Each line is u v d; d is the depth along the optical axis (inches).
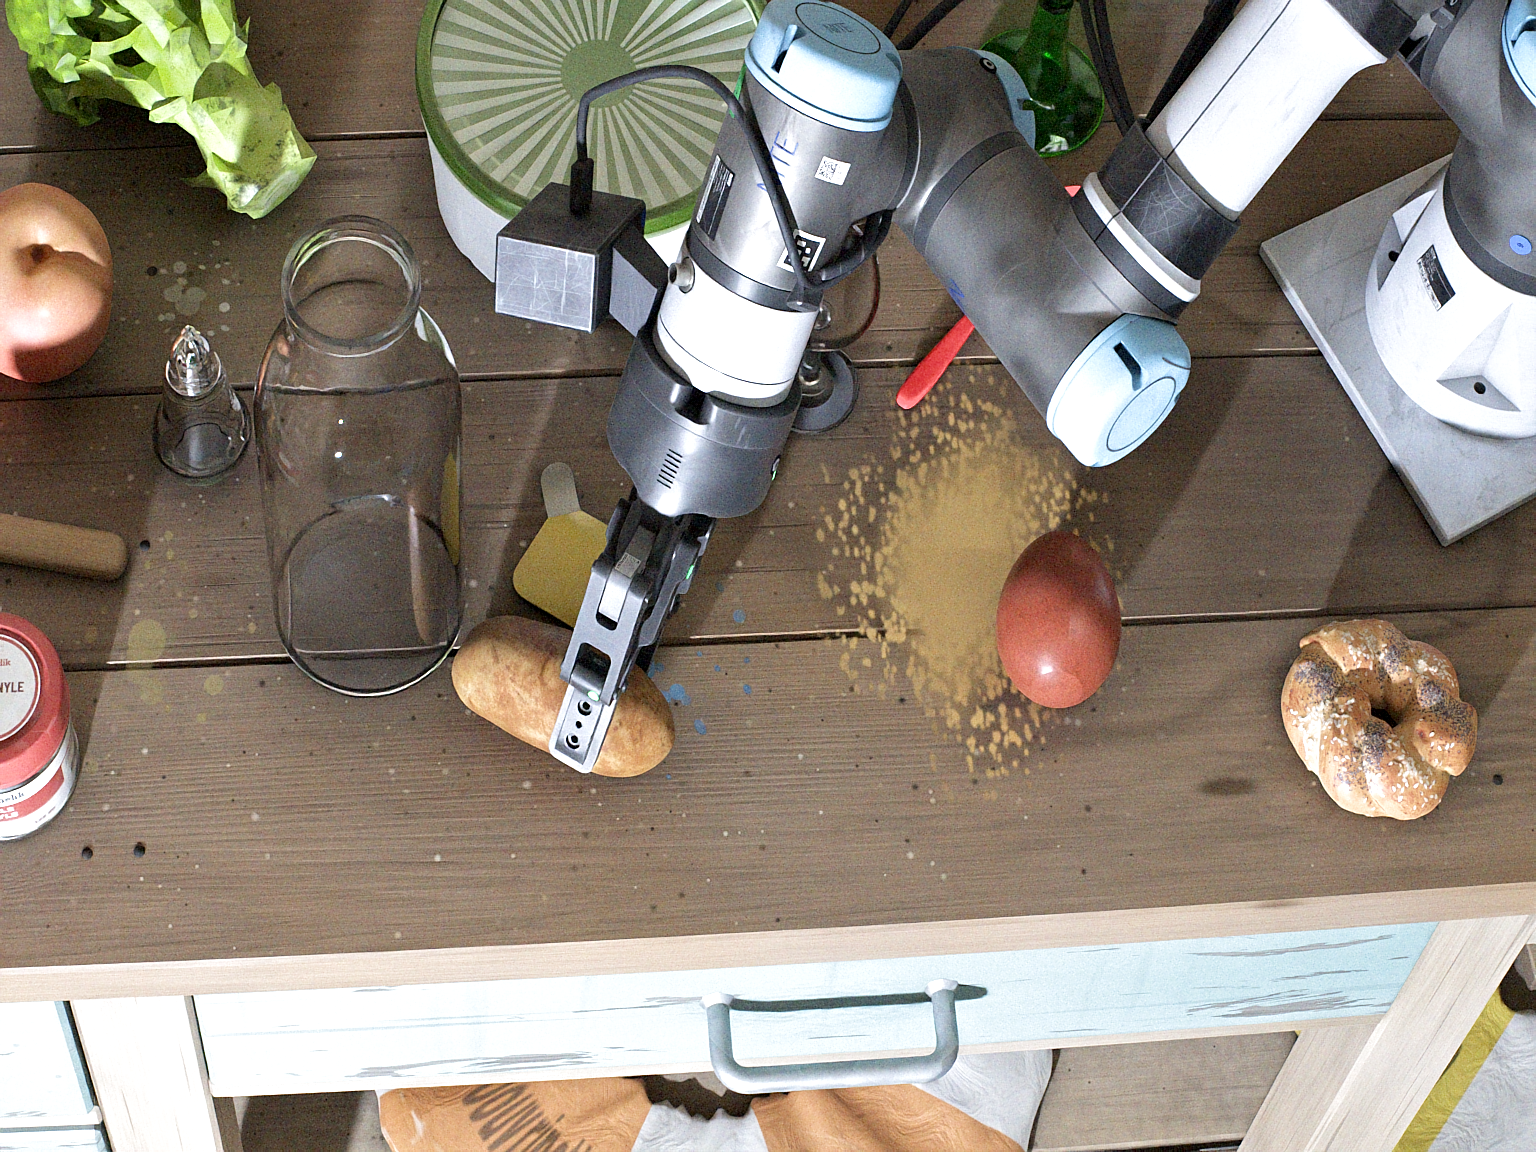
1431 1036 58.57
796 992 53.14
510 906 49.86
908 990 53.57
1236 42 44.40
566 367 55.02
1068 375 45.32
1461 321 54.33
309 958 49.12
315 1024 52.28
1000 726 52.31
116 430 53.53
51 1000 49.43
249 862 49.79
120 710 50.89
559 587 52.64
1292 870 51.48
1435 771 51.72
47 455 53.15
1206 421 55.76
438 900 49.79
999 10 60.05
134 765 50.43
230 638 51.75
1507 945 55.32
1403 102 59.95
